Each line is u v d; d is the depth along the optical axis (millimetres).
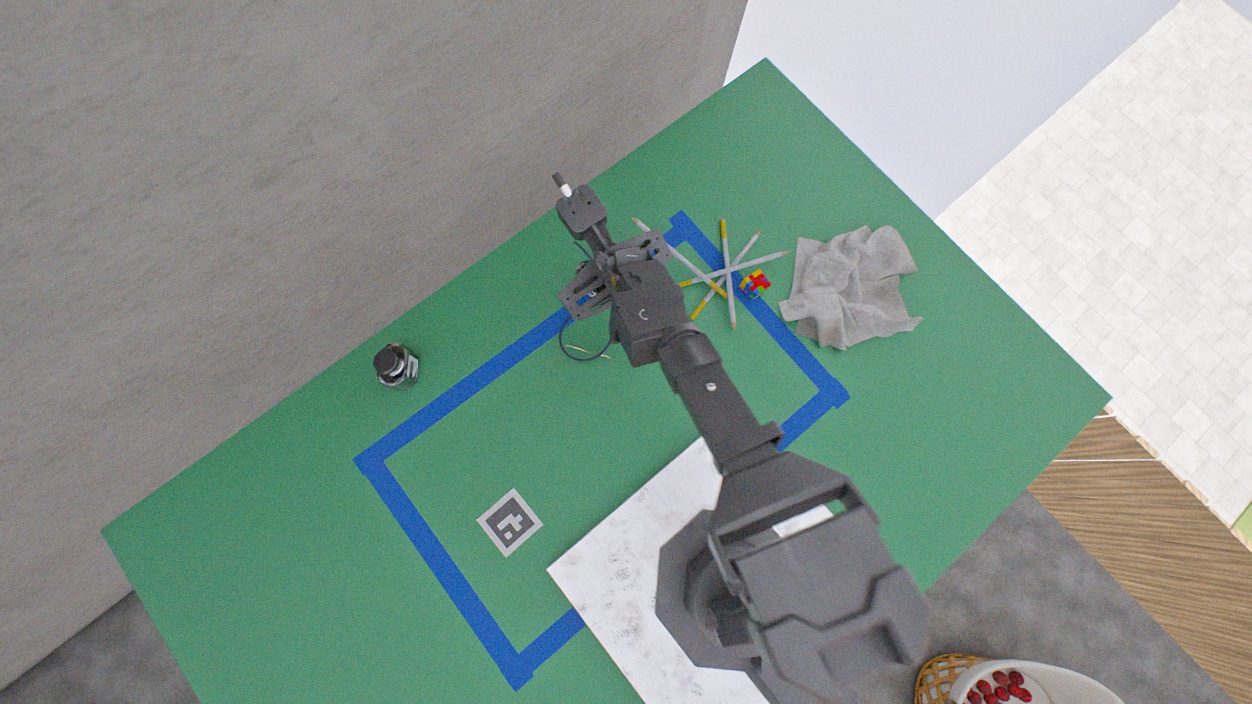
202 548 691
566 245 807
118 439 900
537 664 671
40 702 1346
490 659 671
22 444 768
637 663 658
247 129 627
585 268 588
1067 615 1473
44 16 435
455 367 757
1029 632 1460
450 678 664
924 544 720
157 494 704
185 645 663
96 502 996
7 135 479
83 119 509
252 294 847
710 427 367
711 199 833
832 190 844
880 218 835
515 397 750
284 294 898
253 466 717
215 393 982
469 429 737
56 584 1125
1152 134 5276
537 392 753
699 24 1119
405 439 731
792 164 853
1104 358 4703
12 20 424
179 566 685
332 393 743
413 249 1052
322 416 735
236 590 680
